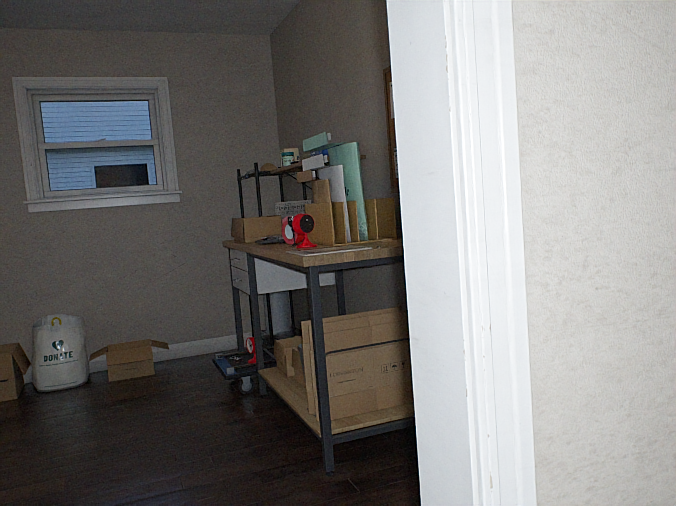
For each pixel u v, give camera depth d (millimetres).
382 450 2586
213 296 4590
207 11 3971
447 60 573
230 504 2219
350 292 3603
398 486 2256
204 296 4565
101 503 2306
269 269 3434
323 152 3105
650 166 675
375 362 2593
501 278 596
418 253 667
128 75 4280
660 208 684
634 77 659
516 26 599
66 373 3883
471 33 565
